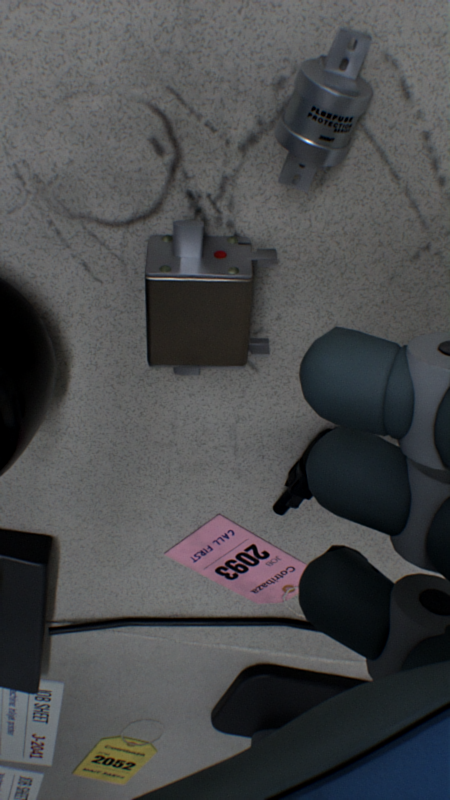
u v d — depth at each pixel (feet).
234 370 1.456
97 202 1.240
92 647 2.030
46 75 1.109
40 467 1.613
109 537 1.751
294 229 1.273
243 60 1.099
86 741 2.366
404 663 0.727
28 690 2.022
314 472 0.769
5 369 1.233
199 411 1.518
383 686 0.308
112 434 1.555
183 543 1.760
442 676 0.303
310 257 1.306
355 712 0.296
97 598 1.895
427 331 1.401
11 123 1.155
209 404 1.507
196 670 2.100
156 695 2.185
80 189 1.226
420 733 0.278
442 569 0.701
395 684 0.306
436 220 1.261
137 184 1.222
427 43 1.080
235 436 1.560
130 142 1.177
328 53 1.046
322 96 1.036
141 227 1.270
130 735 2.338
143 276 1.328
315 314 1.378
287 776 0.270
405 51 1.088
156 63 1.101
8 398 1.241
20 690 2.027
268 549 1.774
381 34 1.073
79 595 1.887
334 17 1.059
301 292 1.349
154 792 0.282
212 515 1.705
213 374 1.462
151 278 1.212
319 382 0.685
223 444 1.573
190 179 1.217
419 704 0.290
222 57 1.096
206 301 1.239
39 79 1.113
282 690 2.092
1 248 1.291
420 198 1.237
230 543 1.760
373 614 0.754
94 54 1.091
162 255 1.239
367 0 1.044
